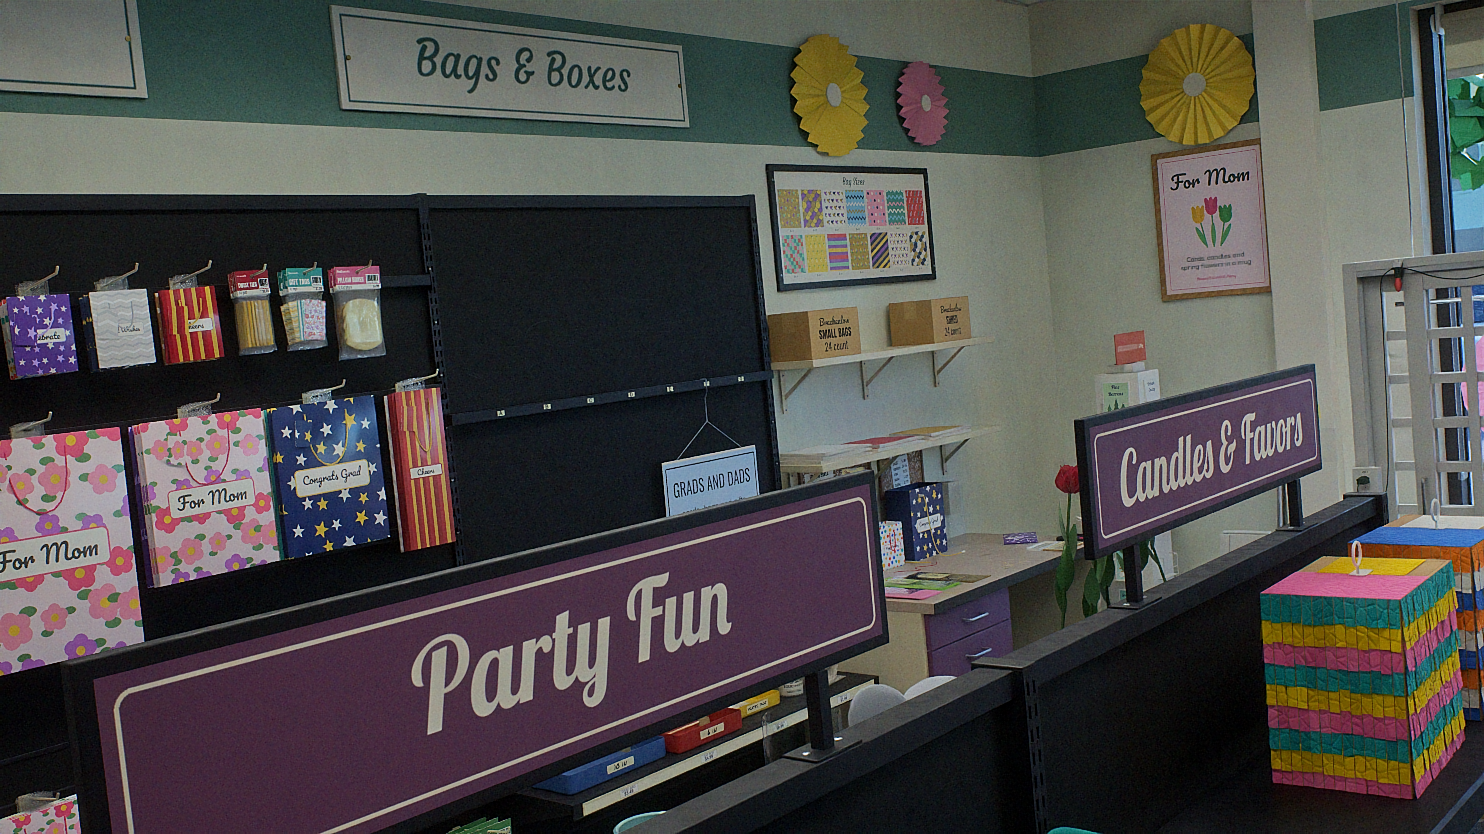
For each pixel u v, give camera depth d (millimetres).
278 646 913
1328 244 5171
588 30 4009
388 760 973
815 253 4734
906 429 5111
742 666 1246
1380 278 4257
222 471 2938
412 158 3551
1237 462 2060
